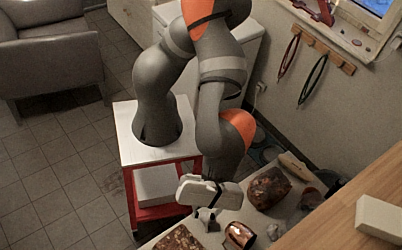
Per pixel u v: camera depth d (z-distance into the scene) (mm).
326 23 1841
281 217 1267
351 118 2009
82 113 2616
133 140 1502
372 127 1917
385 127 1849
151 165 1475
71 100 2687
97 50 2225
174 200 1979
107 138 2494
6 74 2087
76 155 2374
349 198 574
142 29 2897
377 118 1866
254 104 2652
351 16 1873
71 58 2184
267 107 2610
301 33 2017
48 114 2574
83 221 2083
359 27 1860
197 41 902
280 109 2496
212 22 869
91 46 2180
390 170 622
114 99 2744
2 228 2003
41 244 1970
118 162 2375
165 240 1032
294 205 1305
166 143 1494
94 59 2268
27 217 2061
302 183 1373
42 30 2427
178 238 1046
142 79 1204
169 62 1218
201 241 1176
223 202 975
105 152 2416
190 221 1218
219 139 839
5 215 2054
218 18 877
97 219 2101
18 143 2383
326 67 1997
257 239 1203
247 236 1111
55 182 2227
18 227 2017
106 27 3329
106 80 2869
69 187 2215
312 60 2060
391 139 1851
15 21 2380
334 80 1991
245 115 895
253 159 2510
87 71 2319
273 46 2277
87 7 3481
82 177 2271
